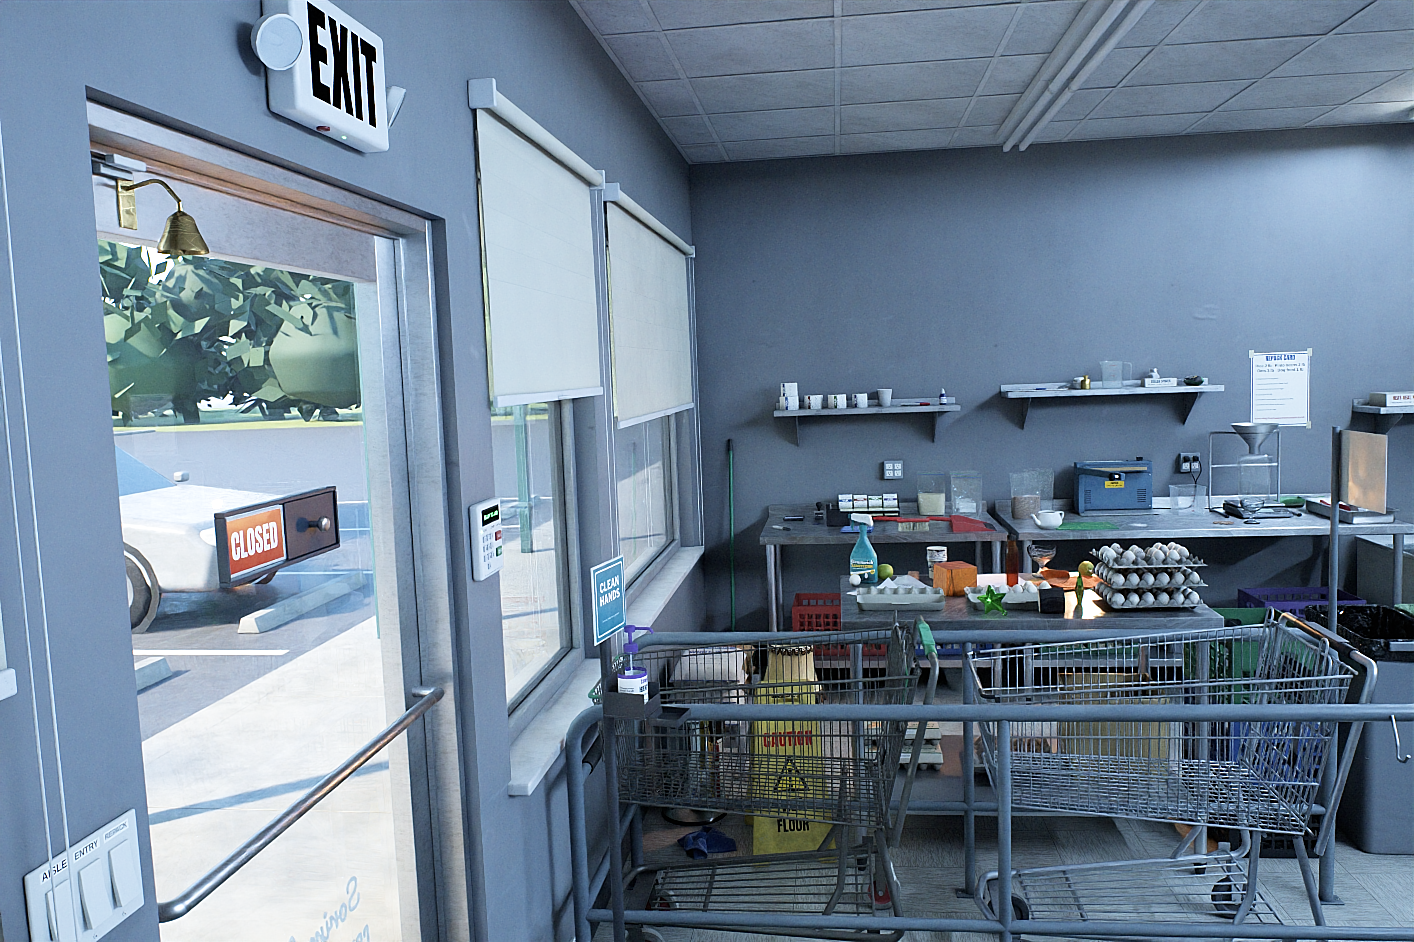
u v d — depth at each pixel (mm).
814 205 5855
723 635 3417
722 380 6011
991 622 3430
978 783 3713
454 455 2217
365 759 1805
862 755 3559
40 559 1044
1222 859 3173
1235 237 5598
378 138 1741
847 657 5384
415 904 2185
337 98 1597
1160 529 5047
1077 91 4595
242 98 1427
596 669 3413
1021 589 3648
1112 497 5666
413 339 2172
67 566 1080
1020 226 5730
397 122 1941
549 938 2782
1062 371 5775
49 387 1062
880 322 5871
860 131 5262
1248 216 5580
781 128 5117
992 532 5149
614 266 3766
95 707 1115
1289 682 2841
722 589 6126
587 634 3541
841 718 2636
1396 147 5457
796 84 4325
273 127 1506
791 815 3685
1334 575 3169
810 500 6013
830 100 4624
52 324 1068
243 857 1432
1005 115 5013
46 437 1056
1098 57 3765
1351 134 5478
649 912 2764
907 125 5159
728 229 5926
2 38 1009
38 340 1048
